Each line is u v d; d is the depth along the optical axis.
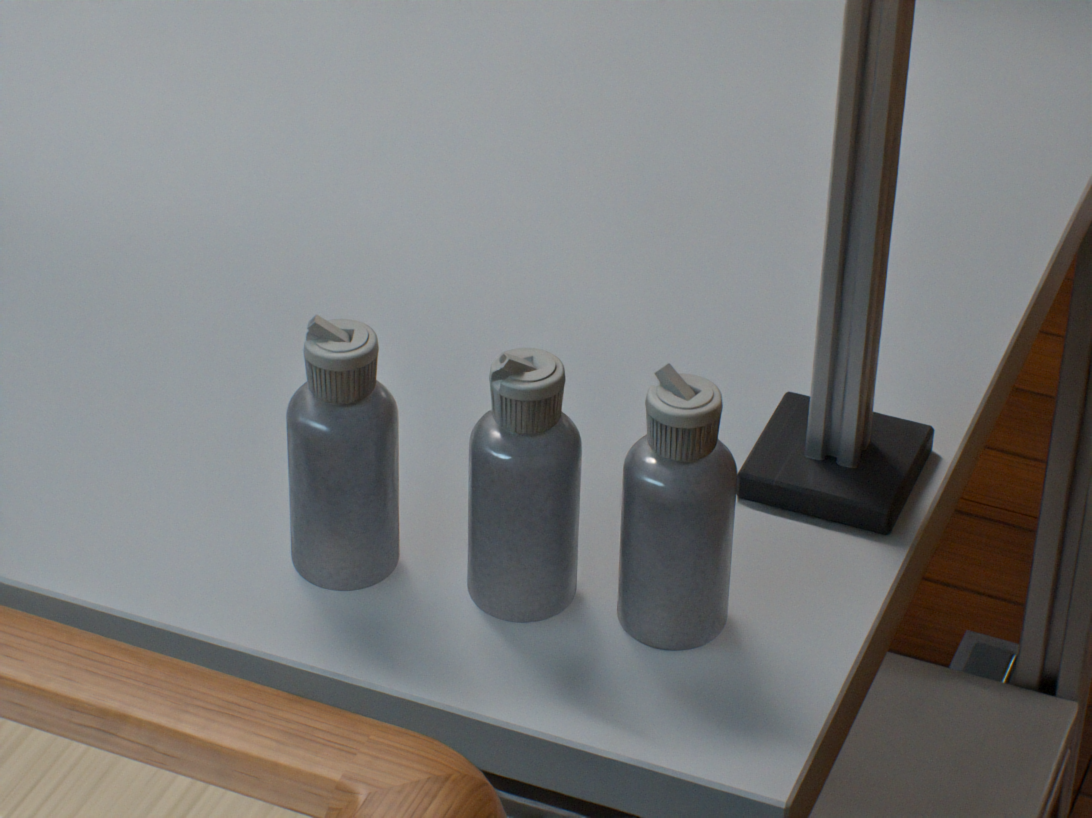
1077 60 1.341
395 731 0.808
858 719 1.811
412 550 1.020
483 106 1.291
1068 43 1.355
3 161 1.241
